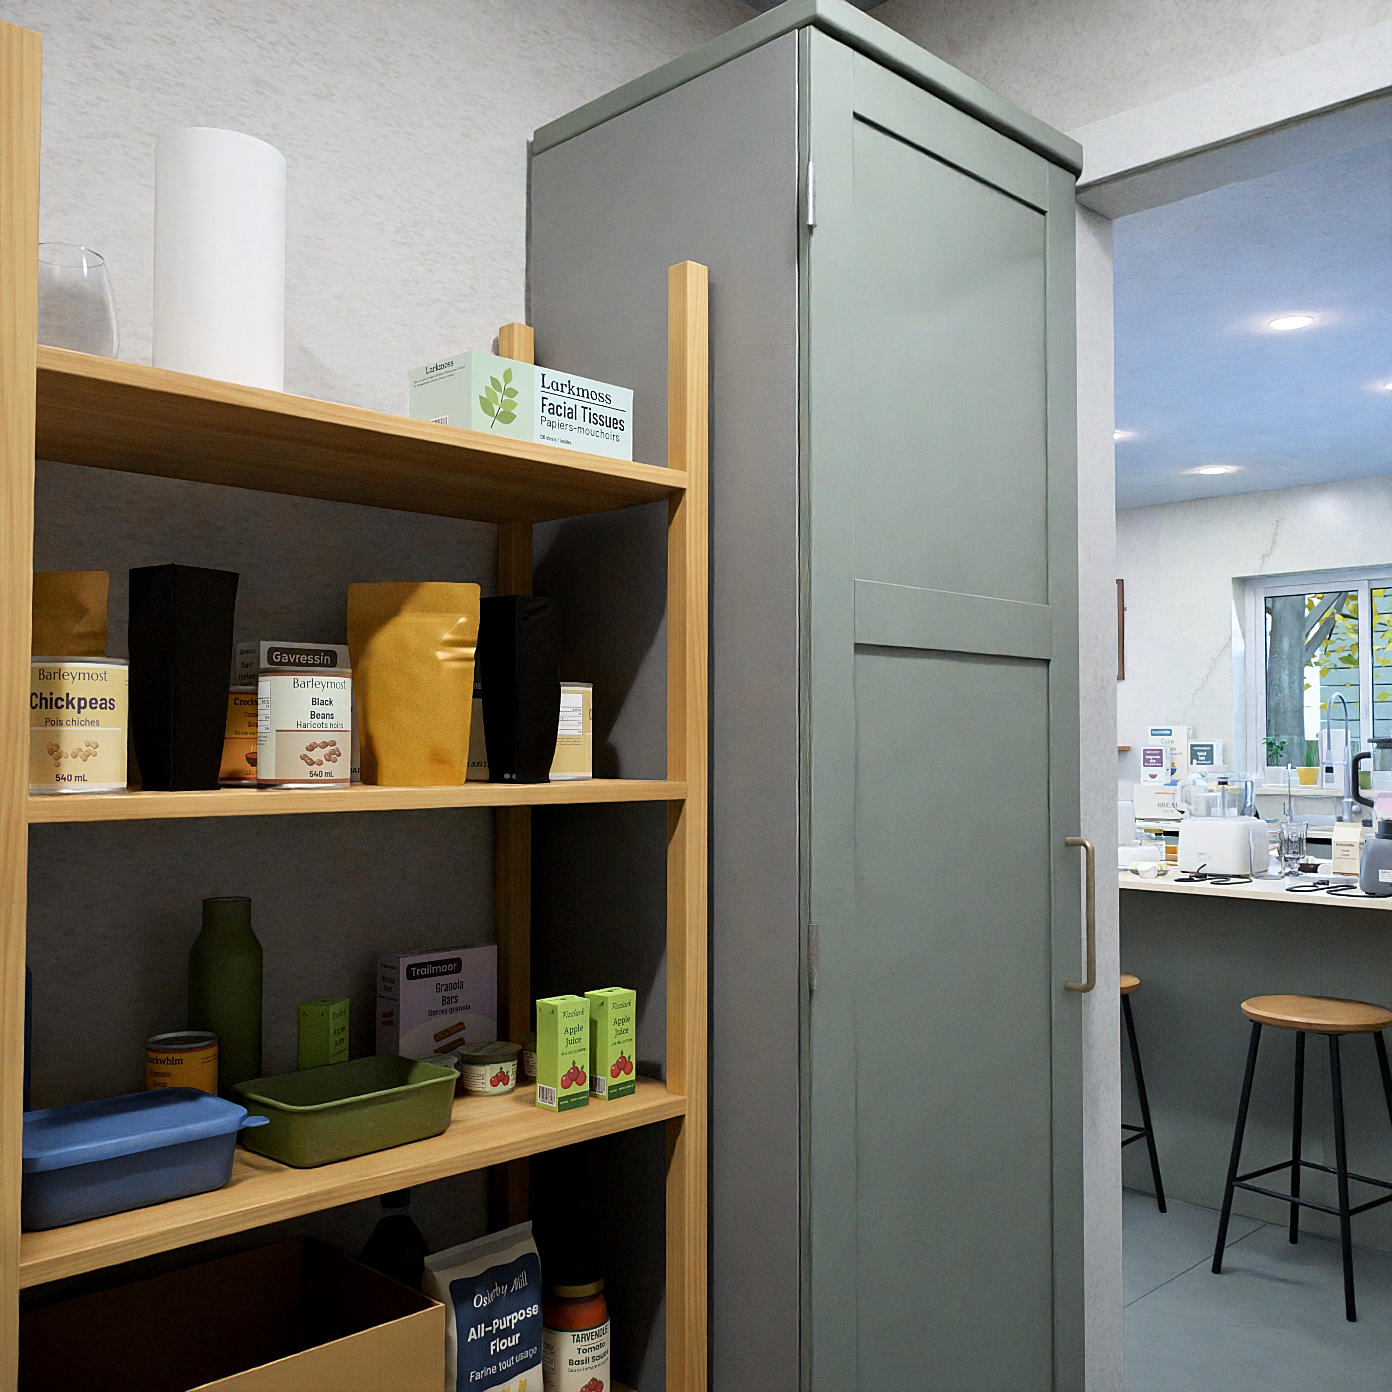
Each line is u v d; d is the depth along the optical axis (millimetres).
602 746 1773
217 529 1590
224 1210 1186
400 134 1779
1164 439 5461
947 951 1706
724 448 1630
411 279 1785
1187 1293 3214
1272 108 1772
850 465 1583
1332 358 4316
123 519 1513
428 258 1805
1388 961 3489
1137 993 3969
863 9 2272
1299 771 6417
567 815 1819
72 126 1485
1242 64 1821
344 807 1270
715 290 1648
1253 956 3733
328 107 1705
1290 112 1756
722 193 1644
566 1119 1475
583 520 1812
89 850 1479
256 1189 1242
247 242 1340
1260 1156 3706
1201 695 6749
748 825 1587
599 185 1806
